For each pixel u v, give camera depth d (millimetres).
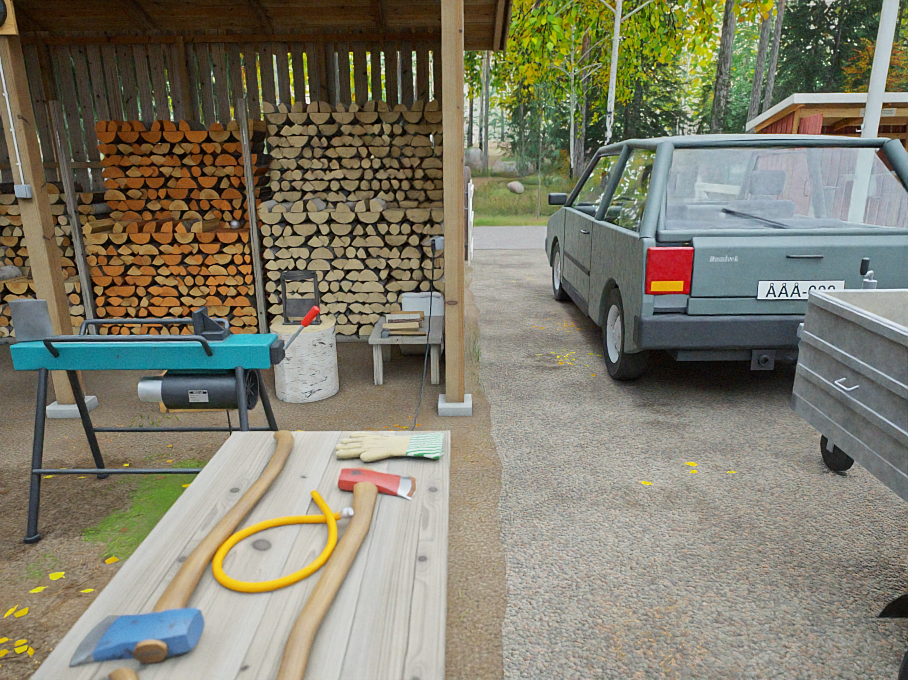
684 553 2182
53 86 5019
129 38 4889
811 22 28771
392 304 4673
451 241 3168
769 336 3237
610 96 17181
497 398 3618
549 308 5794
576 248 4976
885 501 2498
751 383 3818
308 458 1465
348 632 922
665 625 1846
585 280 4631
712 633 1813
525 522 2377
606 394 3663
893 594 1967
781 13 21182
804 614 1885
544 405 3508
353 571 1059
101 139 4728
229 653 885
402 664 863
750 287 3178
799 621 1857
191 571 1014
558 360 4291
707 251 3147
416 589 1013
